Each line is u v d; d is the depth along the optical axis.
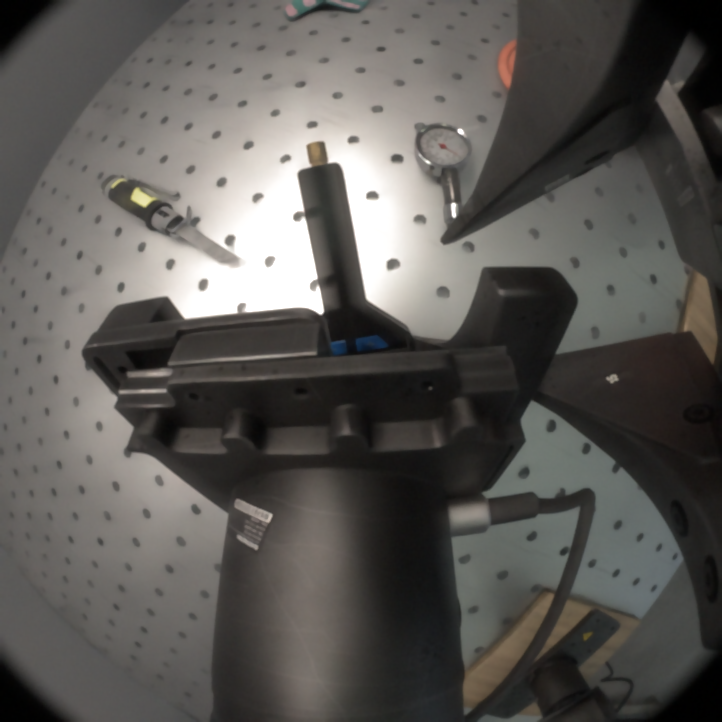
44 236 0.319
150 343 0.060
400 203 0.285
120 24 0.262
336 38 0.297
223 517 0.289
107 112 0.320
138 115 0.314
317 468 0.062
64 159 0.323
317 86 0.296
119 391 0.060
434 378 0.050
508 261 0.277
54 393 0.309
